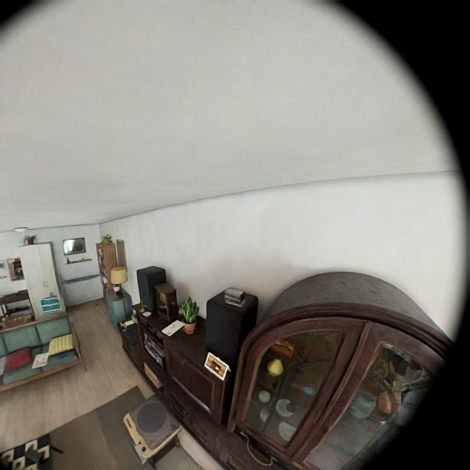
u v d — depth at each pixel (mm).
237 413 743
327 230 672
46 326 1955
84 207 1211
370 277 496
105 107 202
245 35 98
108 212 1800
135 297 2892
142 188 811
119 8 68
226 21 85
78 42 90
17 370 1295
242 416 713
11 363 1298
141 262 2427
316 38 83
